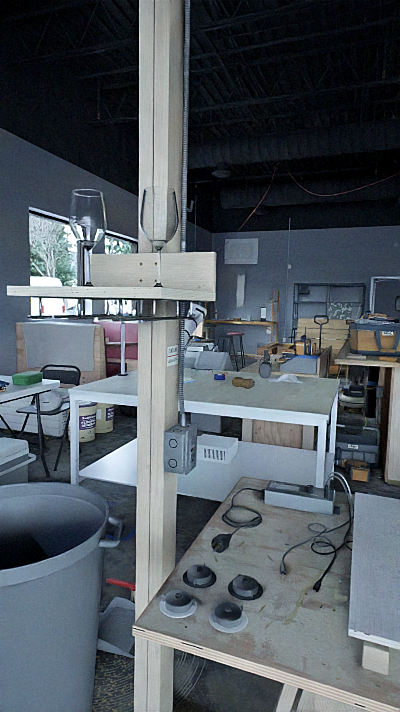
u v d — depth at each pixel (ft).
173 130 3.545
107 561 7.790
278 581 3.109
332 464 10.676
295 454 11.260
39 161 19.539
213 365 15.544
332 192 30.795
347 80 21.604
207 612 2.784
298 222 38.488
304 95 19.285
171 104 3.485
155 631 2.618
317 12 16.766
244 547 3.527
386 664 2.356
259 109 24.657
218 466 10.297
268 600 2.909
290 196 31.804
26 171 18.848
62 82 20.699
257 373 12.017
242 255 40.428
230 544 3.566
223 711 5.024
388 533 3.479
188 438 3.705
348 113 25.022
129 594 6.934
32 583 3.809
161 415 3.708
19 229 18.640
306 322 30.128
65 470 11.908
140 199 3.583
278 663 2.411
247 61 19.798
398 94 22.686
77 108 21.804
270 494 4.269
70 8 16.866
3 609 3.753
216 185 40.124
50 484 5.407
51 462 12.479
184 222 3.728
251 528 3.826
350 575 3.204
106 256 3.667
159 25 3.403
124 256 3.611
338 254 37.620
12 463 10.285
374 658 2.376
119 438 14.788
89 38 18.456
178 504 10.026
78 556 4.067
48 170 20.099
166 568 3.932
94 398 9.162
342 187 30.497
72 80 21.356
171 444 3.682
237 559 3.360
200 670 5.556
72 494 5.356
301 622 2.720
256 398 8.770
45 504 5.410
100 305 24.574
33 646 3.912
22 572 3.741
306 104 23.876
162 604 2.837
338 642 2.572
